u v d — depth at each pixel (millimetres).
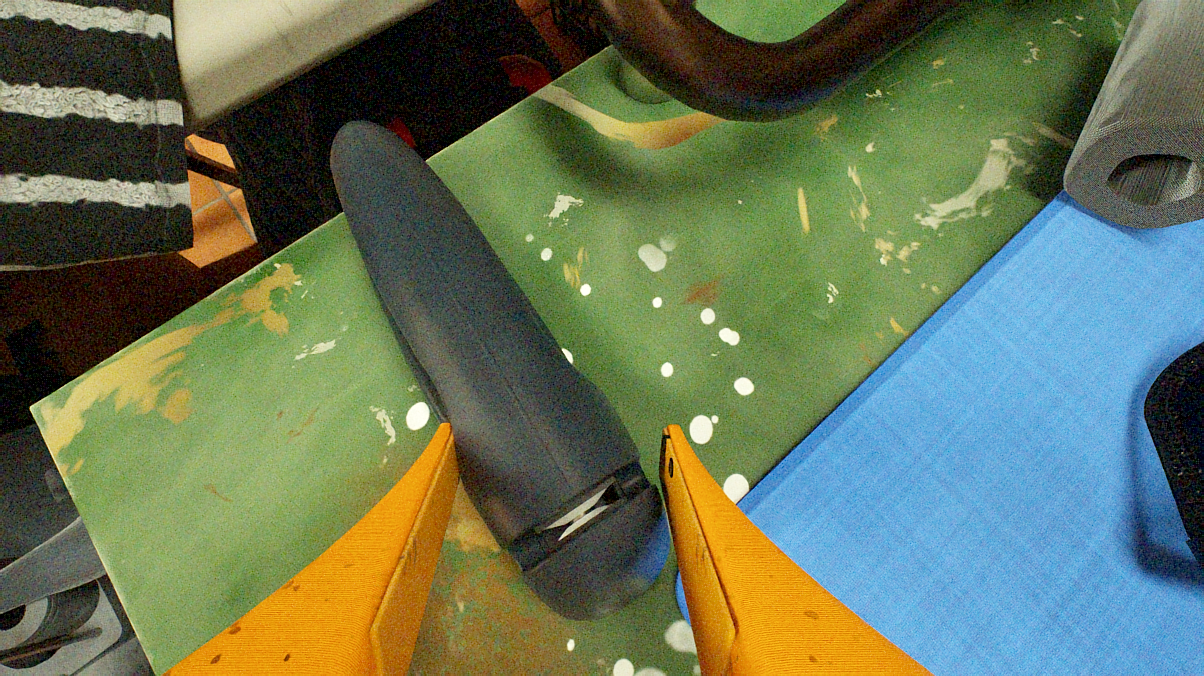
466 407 131
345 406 199
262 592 177
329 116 458
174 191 188
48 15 166
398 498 113
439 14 529
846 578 177
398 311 144
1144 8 236
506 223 228
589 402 137
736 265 222
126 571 178
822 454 191
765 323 213
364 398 200
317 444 194
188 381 202
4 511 392
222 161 1073
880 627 172
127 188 180
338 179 173
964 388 200
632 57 163
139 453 192
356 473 191
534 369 133
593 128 246
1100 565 179
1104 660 169
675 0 155
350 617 84
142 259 765
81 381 201
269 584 178
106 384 201
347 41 217
